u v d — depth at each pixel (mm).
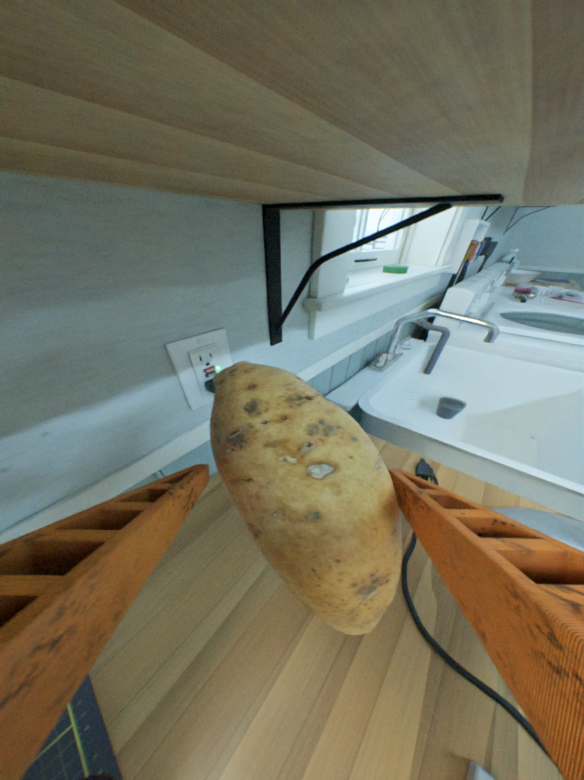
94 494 256
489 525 58
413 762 192
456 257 911
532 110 56
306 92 51
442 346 888
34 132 76
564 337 837
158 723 204
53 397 196
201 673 228
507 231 1985
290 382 90
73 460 231
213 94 52
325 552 61
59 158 104
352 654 240
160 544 58
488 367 875
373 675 229
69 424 214
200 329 269
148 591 279
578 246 2169
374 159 95
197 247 227
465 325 992
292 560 63
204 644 244
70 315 181
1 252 145
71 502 241
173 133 74
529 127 64
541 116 58
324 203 222
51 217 153
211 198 217
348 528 62
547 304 1331
